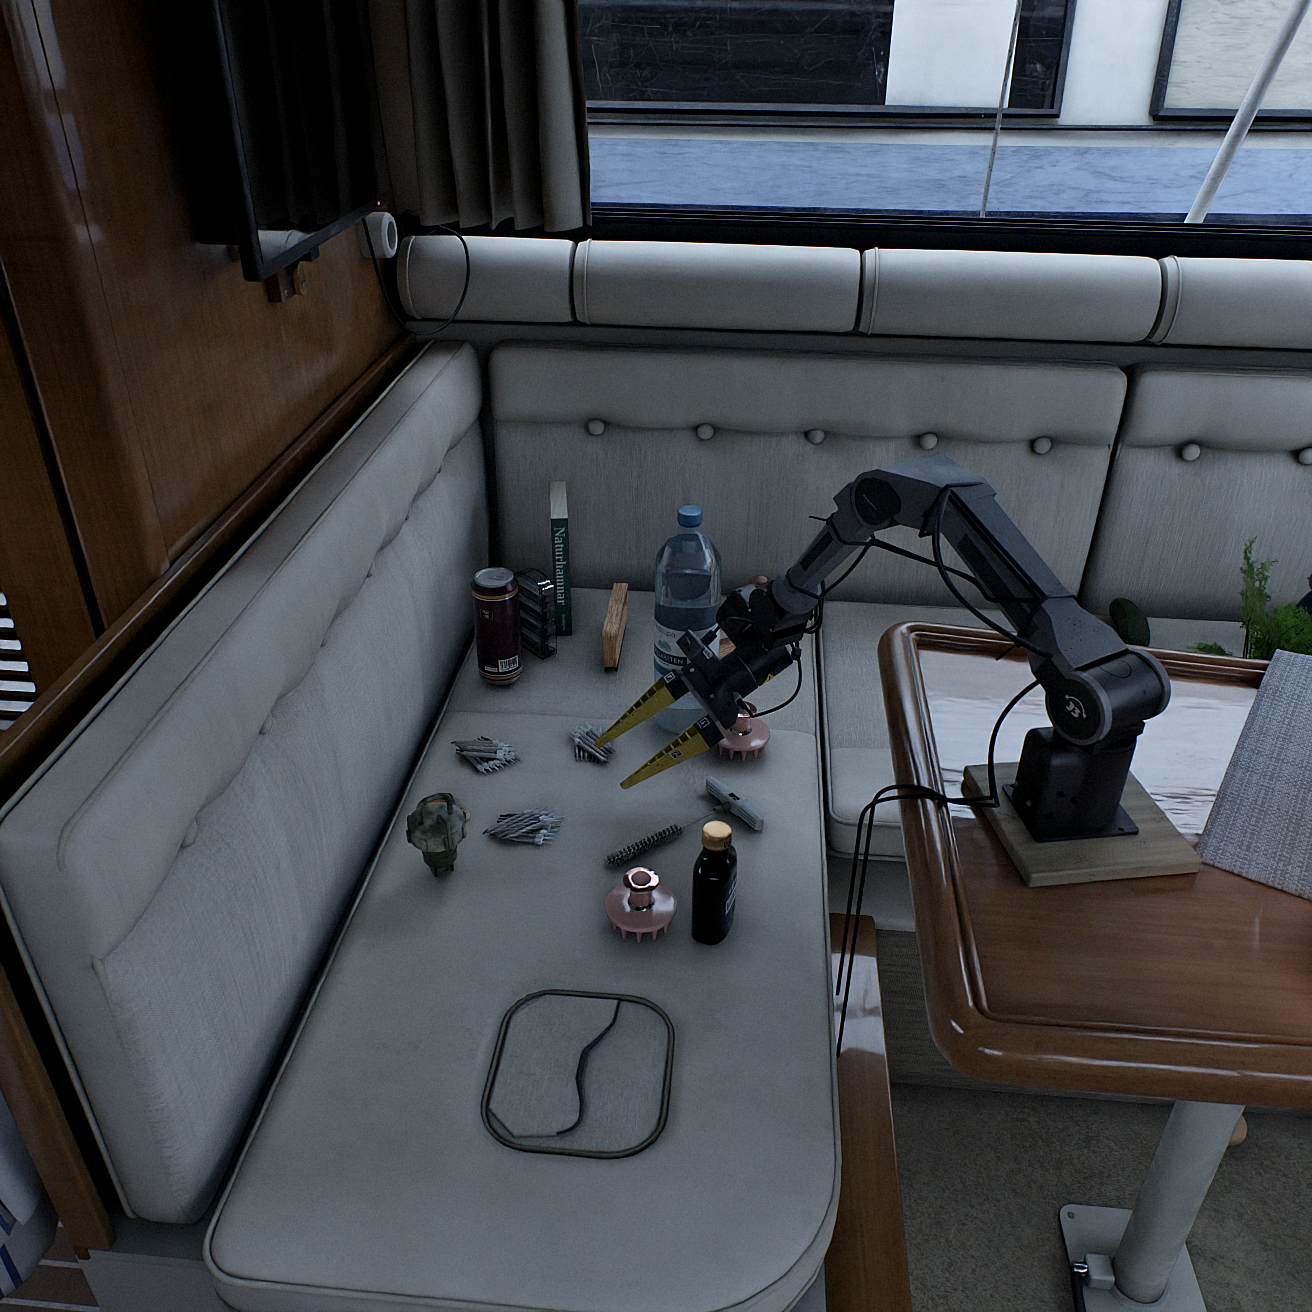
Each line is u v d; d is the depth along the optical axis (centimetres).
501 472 188.8
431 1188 99.5
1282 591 186.0
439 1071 109.8
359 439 143.9
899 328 169.5
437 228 168.3
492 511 200.2
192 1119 97.5
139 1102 93.0
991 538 98.4
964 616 187.2
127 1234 103.3
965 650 128.3
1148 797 103.5
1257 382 170.2
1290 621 151.8
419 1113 105.7
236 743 101.0
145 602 106.3
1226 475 177.7
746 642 139.0
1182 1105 119.5
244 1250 94.9
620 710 163.0
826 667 174.5
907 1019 154.5
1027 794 99.0
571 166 152.9
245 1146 103.7
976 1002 83.6
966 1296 136.2
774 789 147.5
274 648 108.0
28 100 88.1
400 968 120.6
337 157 130.5
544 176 151.0
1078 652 94.5
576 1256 94.4
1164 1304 134.8
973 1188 148.1
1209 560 184.2
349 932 125.9
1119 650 95.8
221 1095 102.6
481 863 134.6
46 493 106.2
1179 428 173.6
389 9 157.6
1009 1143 153.8
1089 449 178.4
